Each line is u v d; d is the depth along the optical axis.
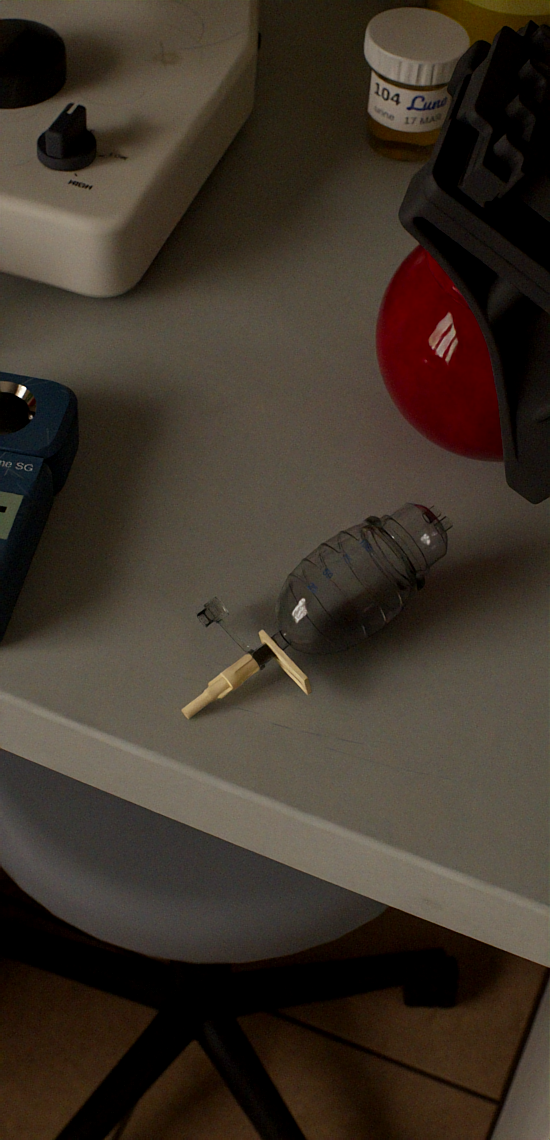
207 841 0.931
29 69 0.708
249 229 0.751
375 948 1.505
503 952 1.511
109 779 0.588
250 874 0.919
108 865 0.916
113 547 0.624
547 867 0.547
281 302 0.720
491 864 0.547
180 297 0.718
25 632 0.595
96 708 0.576
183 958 0.925
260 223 0.754
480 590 0.623
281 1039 1.441
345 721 0.580
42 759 0.598
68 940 1.392
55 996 1.452
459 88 0.437
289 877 0.920
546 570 0.631
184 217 0.754
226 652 0.596
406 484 0.655
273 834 0.570
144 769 0.573
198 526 0.633
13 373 0.680
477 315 0.434
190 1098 1.399
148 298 0.716
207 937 0.908
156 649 0.595
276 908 0.910
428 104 0.763
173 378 0.685
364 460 0.662
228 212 0.758
